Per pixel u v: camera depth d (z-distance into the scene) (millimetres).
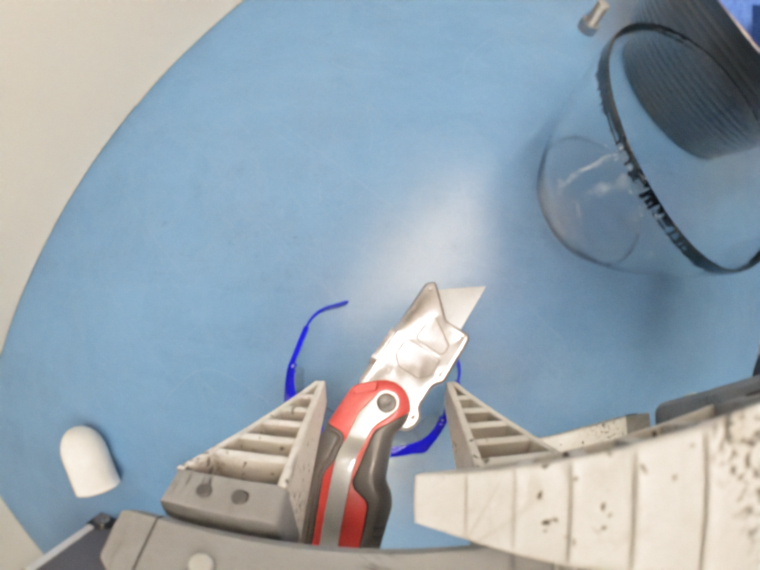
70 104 281
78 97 286
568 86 385
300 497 88
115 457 345
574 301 364
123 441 347
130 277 363
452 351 142
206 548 51
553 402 355
